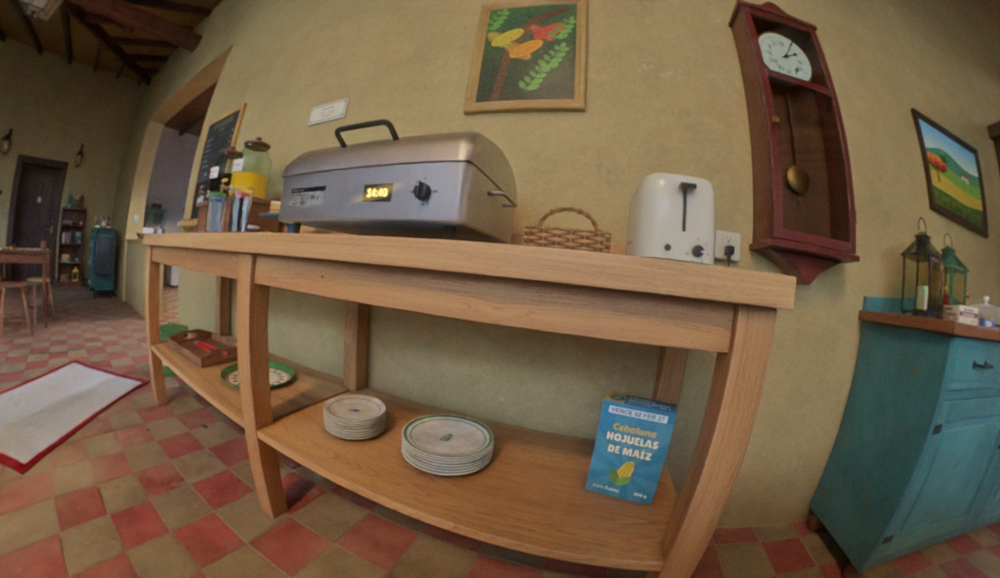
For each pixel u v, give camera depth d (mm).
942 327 314
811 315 809
